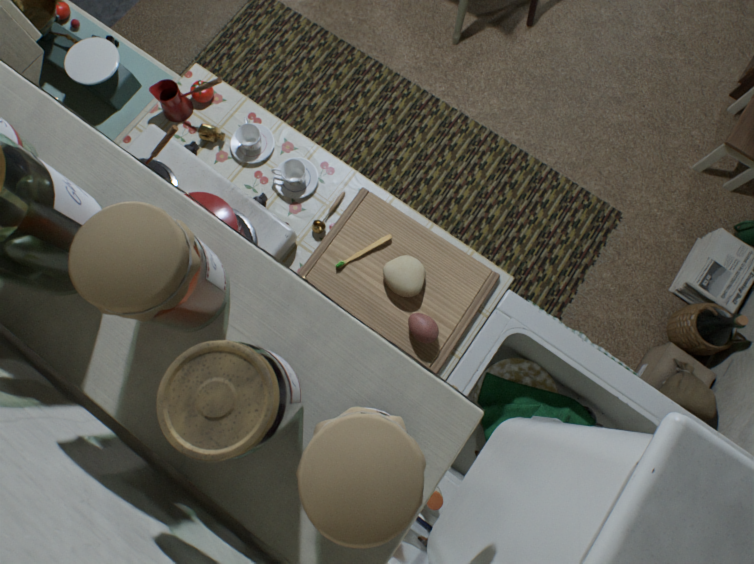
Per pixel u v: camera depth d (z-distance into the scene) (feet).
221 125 4.203
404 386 1.325
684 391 5.430
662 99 7.553
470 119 7.402
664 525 0.947
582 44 7.774
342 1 7.907
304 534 1.233
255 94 7.455
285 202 4.040
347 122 7.360
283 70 7.563
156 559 0.919
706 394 5.336
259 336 1.352
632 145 7.352
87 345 1.339
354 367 1.335
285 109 7.399
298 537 1.231
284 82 7.511
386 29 7.788
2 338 1.363
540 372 4.207
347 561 1.219
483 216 7.026
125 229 1.041
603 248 6.948
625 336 6.650
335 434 0.947
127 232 1.040
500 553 1.347
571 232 6.987
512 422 2.115
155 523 1.033
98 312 1.362
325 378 1.327
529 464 1.574
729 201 7.154
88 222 1.044
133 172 1.465
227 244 1.415
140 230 1.041
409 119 7.387
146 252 1.030
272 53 7.634
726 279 6.461
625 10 7.946
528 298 6.744
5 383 1.140
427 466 1.276
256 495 1.253
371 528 0.907
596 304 6.752
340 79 7.538
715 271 6.486
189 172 3.838
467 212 7.038
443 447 1.288
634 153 7.320
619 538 0.944
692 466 0.974
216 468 1.268
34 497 0.841
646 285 6.828
